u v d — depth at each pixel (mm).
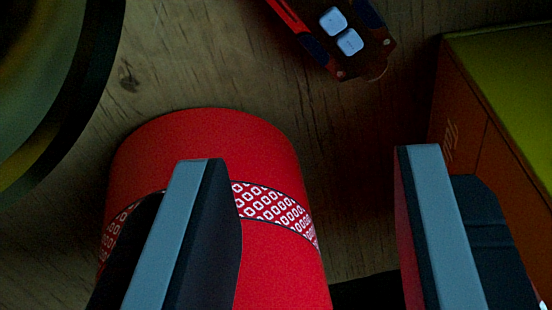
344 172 242
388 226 280
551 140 152
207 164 81
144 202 81
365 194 256
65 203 221
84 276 260
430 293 57
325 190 248
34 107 60
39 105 60
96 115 192
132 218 78
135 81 185
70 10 53
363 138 228
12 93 61
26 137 62
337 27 164
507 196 162
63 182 212
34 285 257
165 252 66
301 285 156
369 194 257
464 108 184
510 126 157
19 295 261
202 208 73
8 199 64
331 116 215
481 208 73
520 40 189
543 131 155
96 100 56
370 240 286
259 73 193
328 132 221
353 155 234
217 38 179
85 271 257
